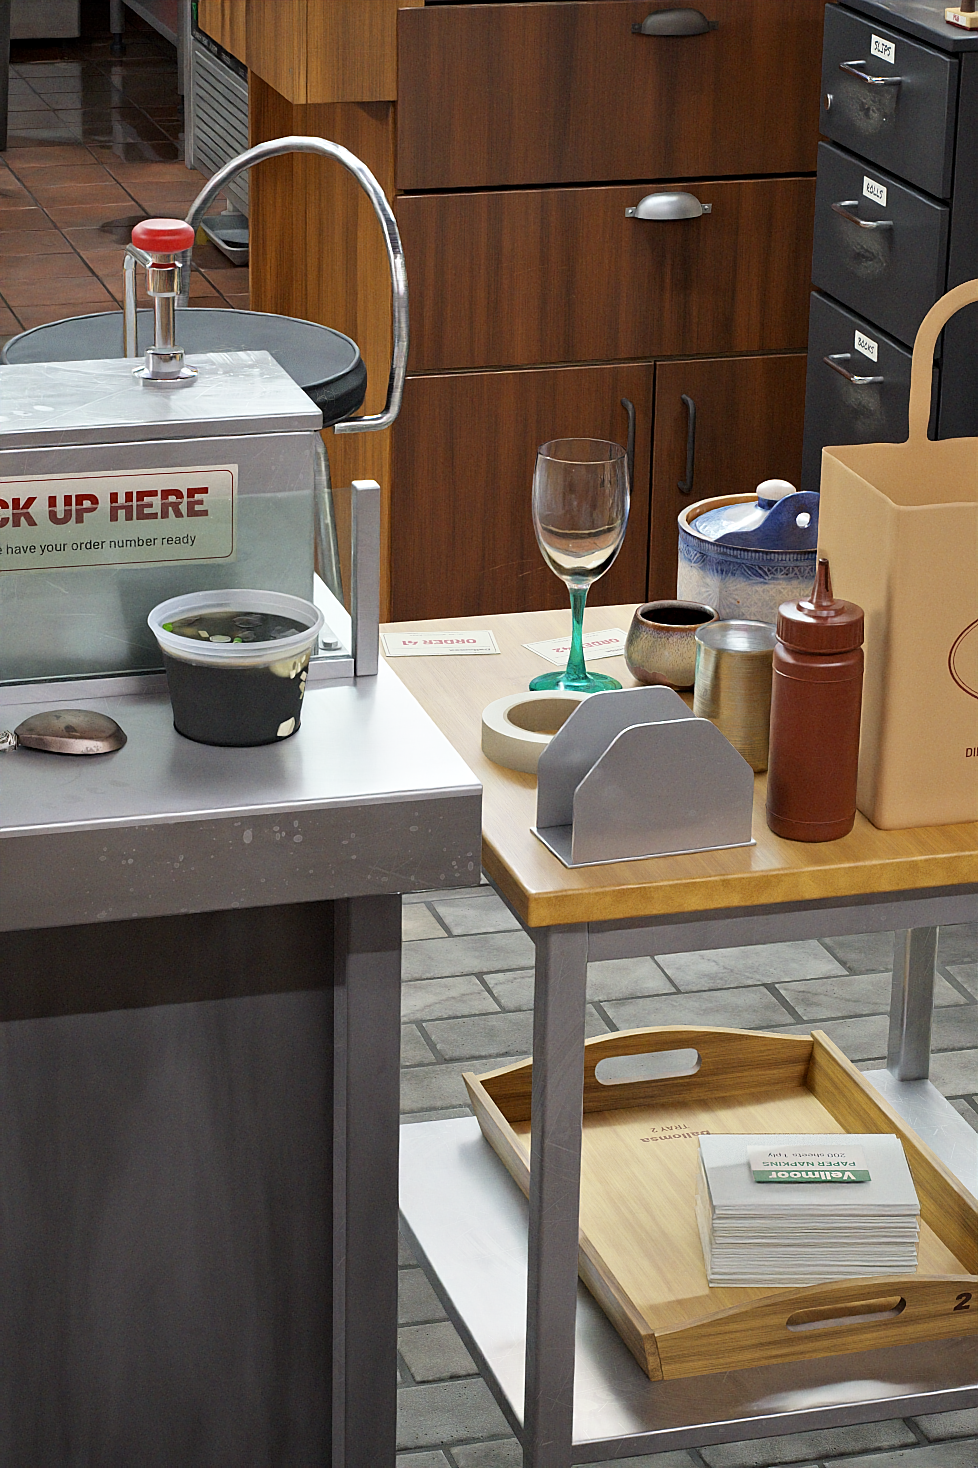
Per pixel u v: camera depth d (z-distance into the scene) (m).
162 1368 2.685
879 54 4.362
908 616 2.511
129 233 7.566
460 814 2.393
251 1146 2.642
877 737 2.552
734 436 4.942
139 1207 2.634
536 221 4.758
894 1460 3.225
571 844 2.525
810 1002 4.117
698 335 4.877
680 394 4.899
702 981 4.161
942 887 2.568
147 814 2.332
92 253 7.397
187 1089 2.612
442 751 2.444
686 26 4.697
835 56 4.496
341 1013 2.566
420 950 4.226
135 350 2.709
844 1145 2.893
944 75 4.185
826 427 4.628
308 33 4.593
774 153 4.818
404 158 4.678
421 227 4.716
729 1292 2.828
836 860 2.515
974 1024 4.068
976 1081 3.935
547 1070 2.525
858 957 4.231
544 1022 2.514
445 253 4.738
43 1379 2.660
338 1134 2.607
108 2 10.163
